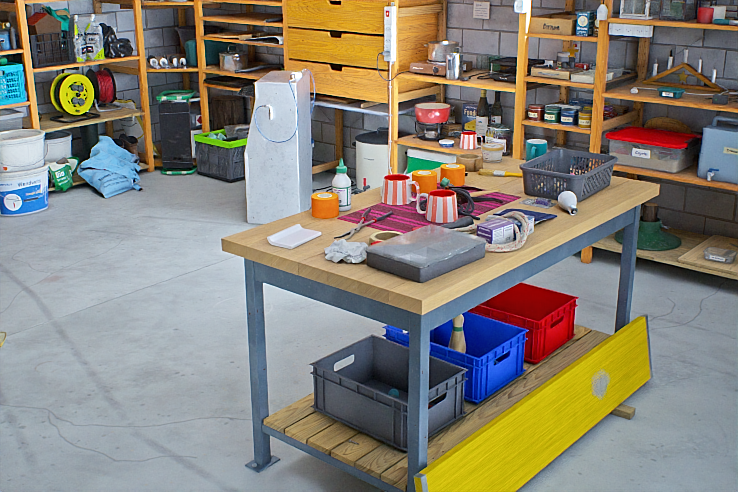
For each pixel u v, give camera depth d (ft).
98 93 20.885
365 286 7.809
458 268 8.115
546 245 8.876
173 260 15.796
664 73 15.142
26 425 10.582
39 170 18.288
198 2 20.306
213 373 11.793
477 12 17.618
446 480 8.241
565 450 10.026
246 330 13.044
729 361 12.049
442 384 9.052
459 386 9.343
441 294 7.627
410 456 8.217
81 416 10.771
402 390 10.032
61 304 13.975
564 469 9.676
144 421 10.655
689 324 13.170
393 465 8.736
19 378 11.686
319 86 18.509
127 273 15.213
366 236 8.964
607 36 14.330
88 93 20.265
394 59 17.060
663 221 16.294
